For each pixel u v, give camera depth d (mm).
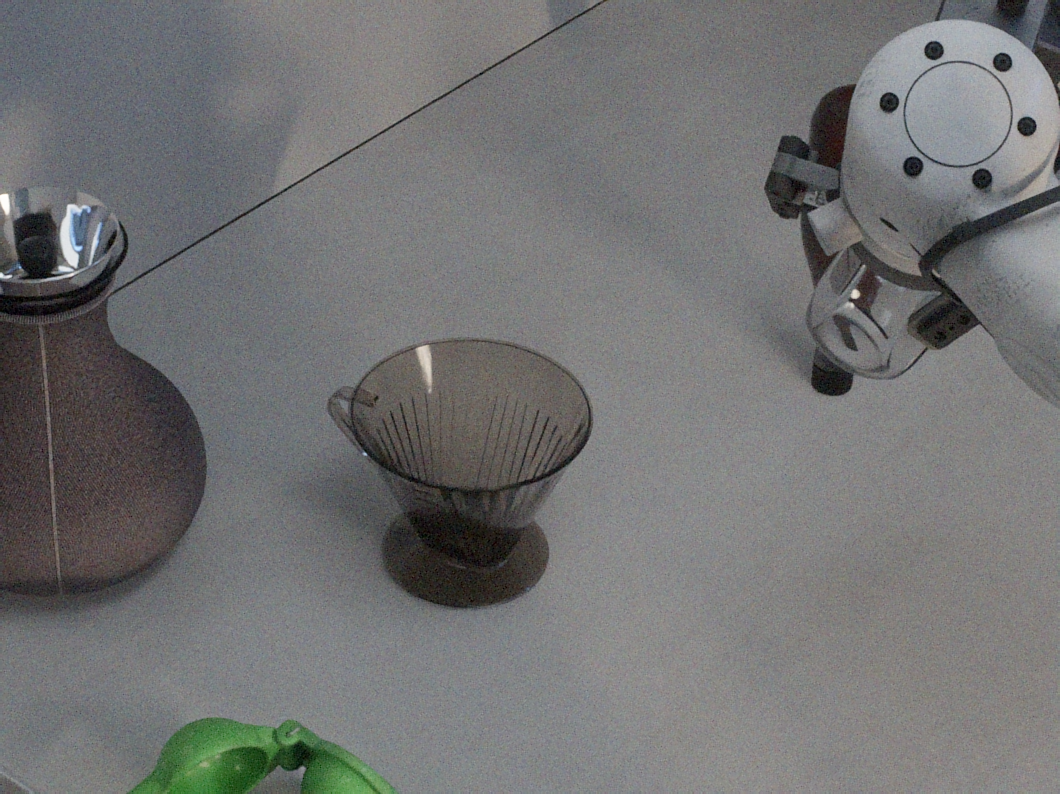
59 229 1348
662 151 1789
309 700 1338
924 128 851
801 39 1927
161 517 1363
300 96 1696
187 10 1562
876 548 1458
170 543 1383
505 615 1398
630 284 1657
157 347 1579
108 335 1350
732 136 1810
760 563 1443
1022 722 1349
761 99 1853
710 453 1520
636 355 1595
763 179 1766
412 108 1811
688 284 1660
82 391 1335
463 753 1313
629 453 1517
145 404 1369
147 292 1625
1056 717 1353
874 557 1451
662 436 1531
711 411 1553
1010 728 1345
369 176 1746
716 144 1800
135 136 1574
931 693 1364
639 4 1958
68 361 1324
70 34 1485
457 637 1382
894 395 1575
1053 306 840
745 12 1956
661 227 1712
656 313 1632
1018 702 1361
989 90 850
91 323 1321
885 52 862
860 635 1398
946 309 1183
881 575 1439
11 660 1351
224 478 1481
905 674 1375
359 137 1773
